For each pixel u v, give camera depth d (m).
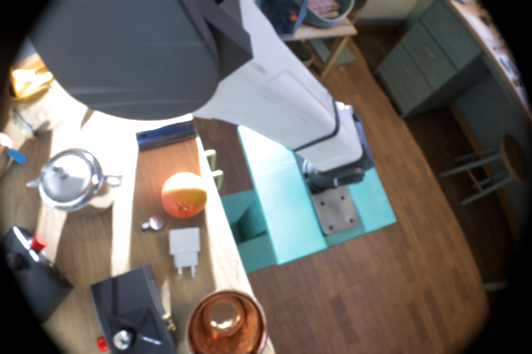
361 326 1.127
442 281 1.308
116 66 0.078
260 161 0.401
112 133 0.403
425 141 1.671
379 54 1.910
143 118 0.110
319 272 1.182
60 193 0.275
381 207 0.420
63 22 0.058
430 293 1.265
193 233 0.351
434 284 1.290
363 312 1.154
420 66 1.407
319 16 1.143
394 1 1.740
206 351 0.251
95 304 0.277
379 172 1.478
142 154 0.402
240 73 0.109
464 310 1.270
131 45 0.071
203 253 0.369
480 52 1.054
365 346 1.094
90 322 0.299
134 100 0.097
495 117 1.555
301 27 1.217
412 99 1.535
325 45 1.757
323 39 1.778
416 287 1.261
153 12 0.063
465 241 1.446
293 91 0.147
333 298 1.150
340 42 1.377
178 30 0.070
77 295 0.307
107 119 0.410
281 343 1.030
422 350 1.137
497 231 1.548
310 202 0.394
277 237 0.362
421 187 1.513
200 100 0.104
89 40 0.066
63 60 0.070
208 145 1.295
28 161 0.352
